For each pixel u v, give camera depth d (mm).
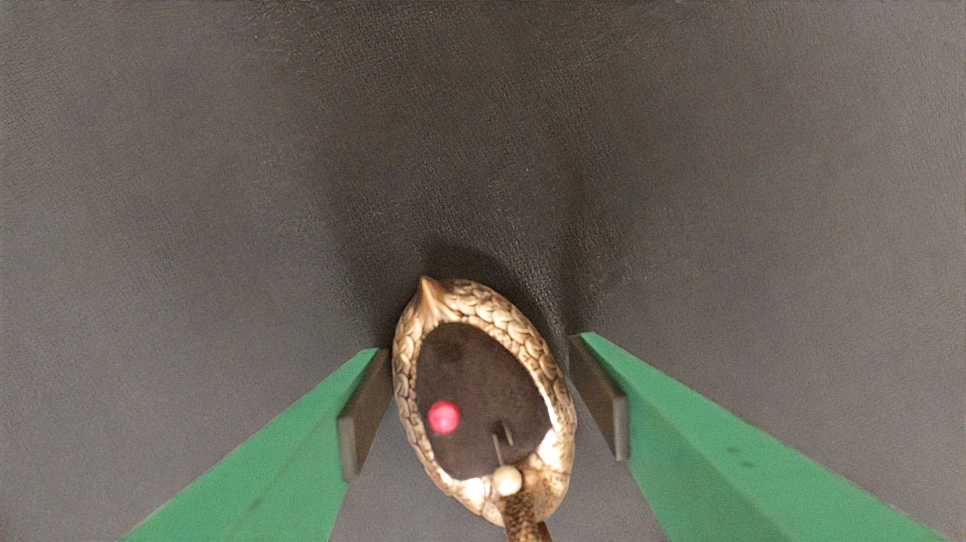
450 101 103
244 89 100
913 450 120
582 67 104
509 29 102
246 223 104
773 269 112
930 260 114
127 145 100
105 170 101
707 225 110
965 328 117
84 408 107
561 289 110
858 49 107
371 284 107
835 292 114
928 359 117
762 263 112
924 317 116
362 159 104
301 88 101
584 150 106
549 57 103
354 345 108
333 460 64
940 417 119
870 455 120
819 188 110
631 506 117
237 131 101
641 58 104
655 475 58
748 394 116
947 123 110
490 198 106
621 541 118
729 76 106
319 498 58
